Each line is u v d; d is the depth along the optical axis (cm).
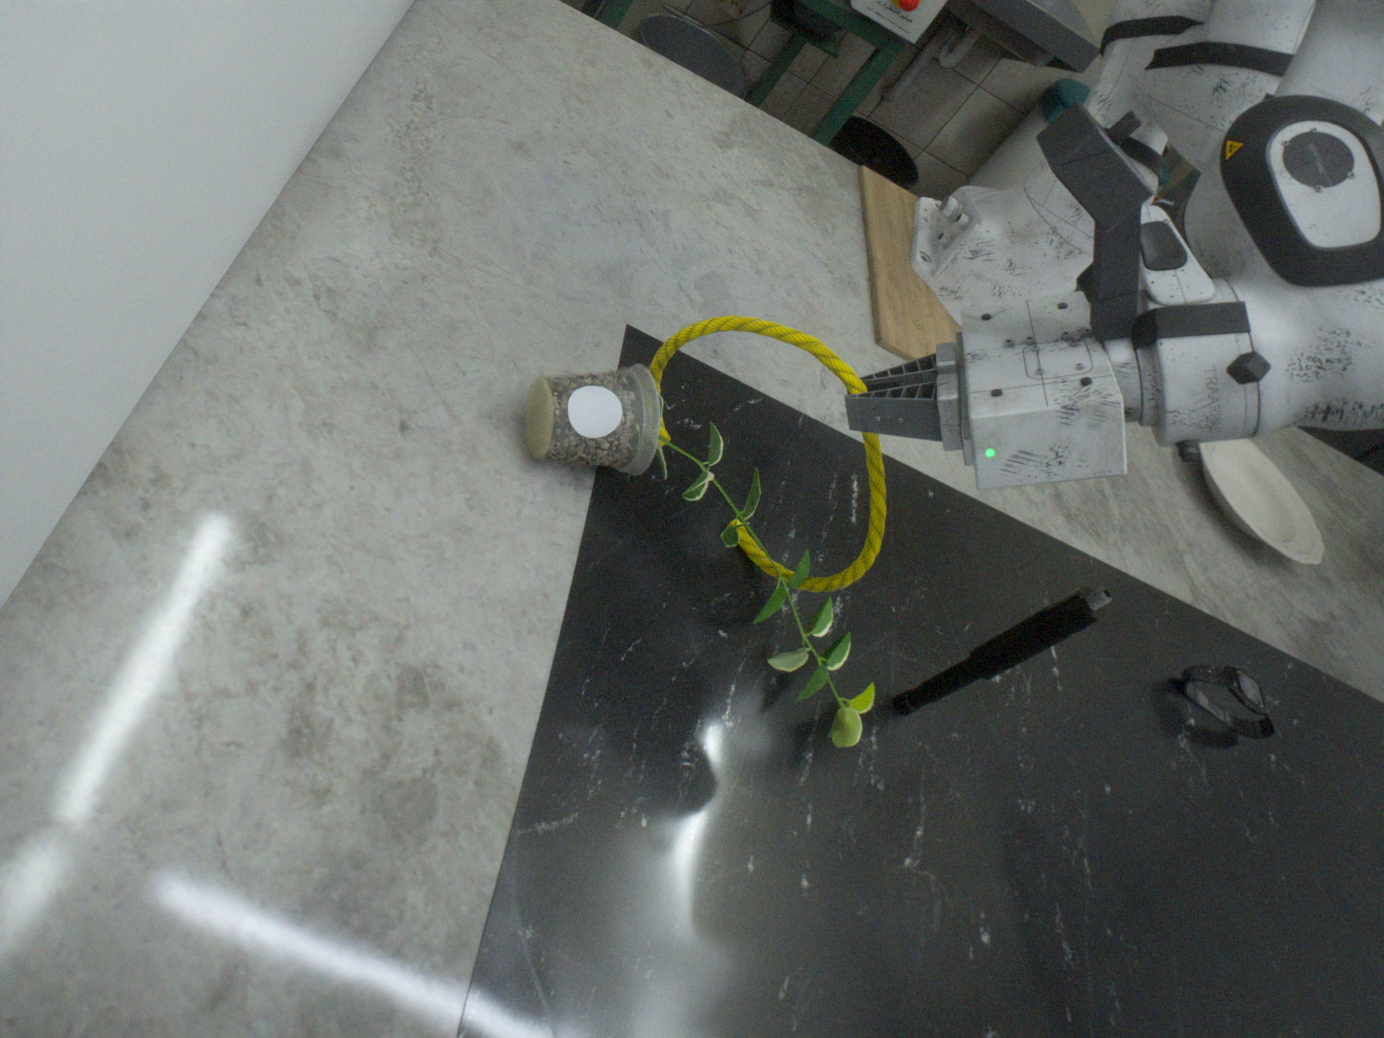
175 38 29.0
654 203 89.6
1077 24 201.5
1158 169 81.7
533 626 54.2
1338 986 53.1
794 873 47.0
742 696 54.9
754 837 48.0
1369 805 65.6
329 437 58.9
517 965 39.4
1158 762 61.1
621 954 41.1
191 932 36.2
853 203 104.1
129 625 45.8
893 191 107.9
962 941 46.7
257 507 53.6
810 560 64.9
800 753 53.0
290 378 61.0
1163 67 75.6
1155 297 44.8
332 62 64.5
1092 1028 45.5
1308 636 78.9
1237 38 68.5
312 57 55.6
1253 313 41.3
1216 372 41.3
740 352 78.9
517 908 41.5
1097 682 65.0
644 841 46.1
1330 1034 50.5
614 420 60.4
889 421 52.2
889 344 86.2
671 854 45.9
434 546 56.0
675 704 53.1
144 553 49.0
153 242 39.7
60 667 42.9
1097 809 56.3
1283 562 86.5
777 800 50.2
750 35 257.5
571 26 108.0
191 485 53.1
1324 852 60.5
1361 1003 52.8
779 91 263.8
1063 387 44.4
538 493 61.5
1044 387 45.1
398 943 38.7
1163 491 87.5
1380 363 37.6
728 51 230.2
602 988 39.7
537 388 63.9
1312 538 86.1
